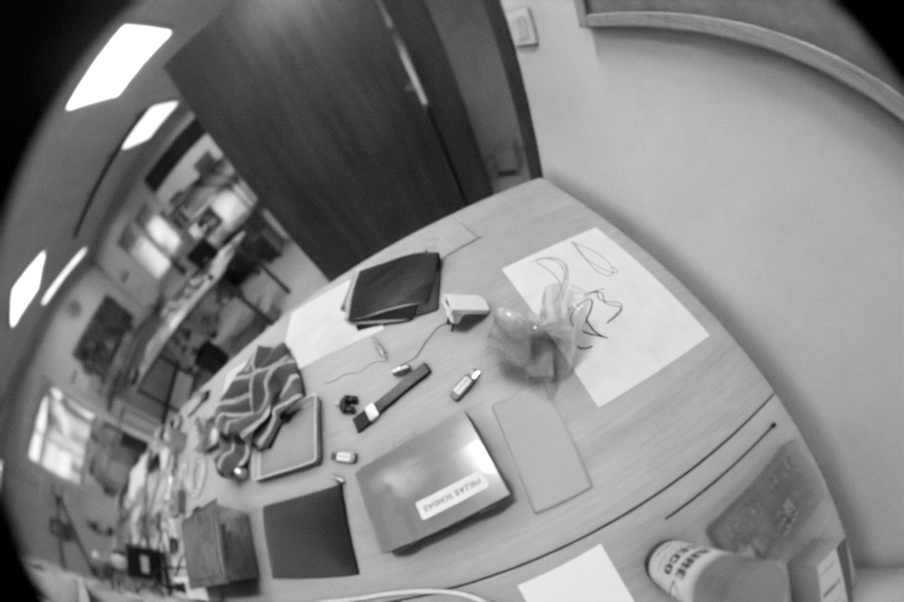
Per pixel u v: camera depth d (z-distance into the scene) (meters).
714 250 0.308
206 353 1.832
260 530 0.363
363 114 1.059
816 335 0.183
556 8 0.210
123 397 1.556
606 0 0.138
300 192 1.243
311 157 1.120
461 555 0.289
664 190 0.338
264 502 0.390
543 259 0.482
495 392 0.384
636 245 0.445
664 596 0.201
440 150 1.398
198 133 1.468
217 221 2.327
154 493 0.519
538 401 0.358
